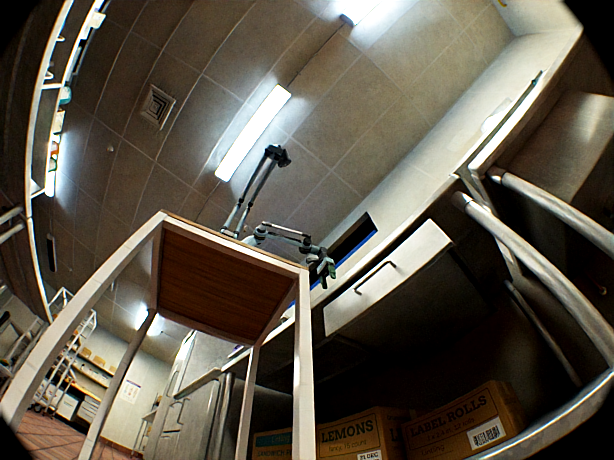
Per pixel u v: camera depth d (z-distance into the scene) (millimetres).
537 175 415
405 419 537
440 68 1826
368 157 2408
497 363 675
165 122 2165
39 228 2885
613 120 187
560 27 730
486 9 1311
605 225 336
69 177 2407
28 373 136
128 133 2188
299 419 309
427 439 382
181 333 4208
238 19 1635
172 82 1937
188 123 2193
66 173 2369
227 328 849
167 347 4604
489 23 1406
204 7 1524
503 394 329
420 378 954
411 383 976
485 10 1323
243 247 636
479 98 1672
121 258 397
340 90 2044
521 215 570
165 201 2675
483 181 551
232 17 1618
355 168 2478
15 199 568
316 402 1319
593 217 324
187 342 2588
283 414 1220
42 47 289
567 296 211
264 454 724
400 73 1910
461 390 737
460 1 1339
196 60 1838
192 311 802
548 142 400
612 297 325
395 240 674
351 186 2589
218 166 2463
